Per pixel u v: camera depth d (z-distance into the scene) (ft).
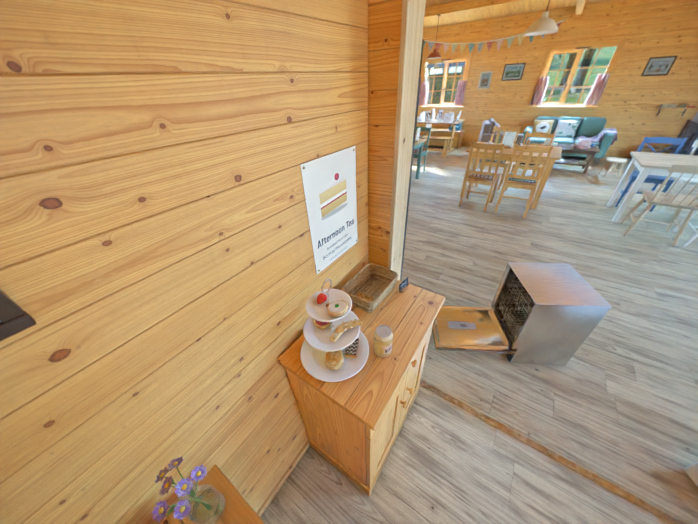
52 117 1.168
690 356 5.862
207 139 1.742
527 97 20.440
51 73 1.132
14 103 1.074
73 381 1.533
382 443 3.806
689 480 4.113
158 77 1.431
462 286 8.189
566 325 5.045
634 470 4.250
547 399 5.243
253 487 3.619
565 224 11.180
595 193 13.819
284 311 2.991
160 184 1.595
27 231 1.210
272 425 3.534
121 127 1.369
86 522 1.848
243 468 3.274
